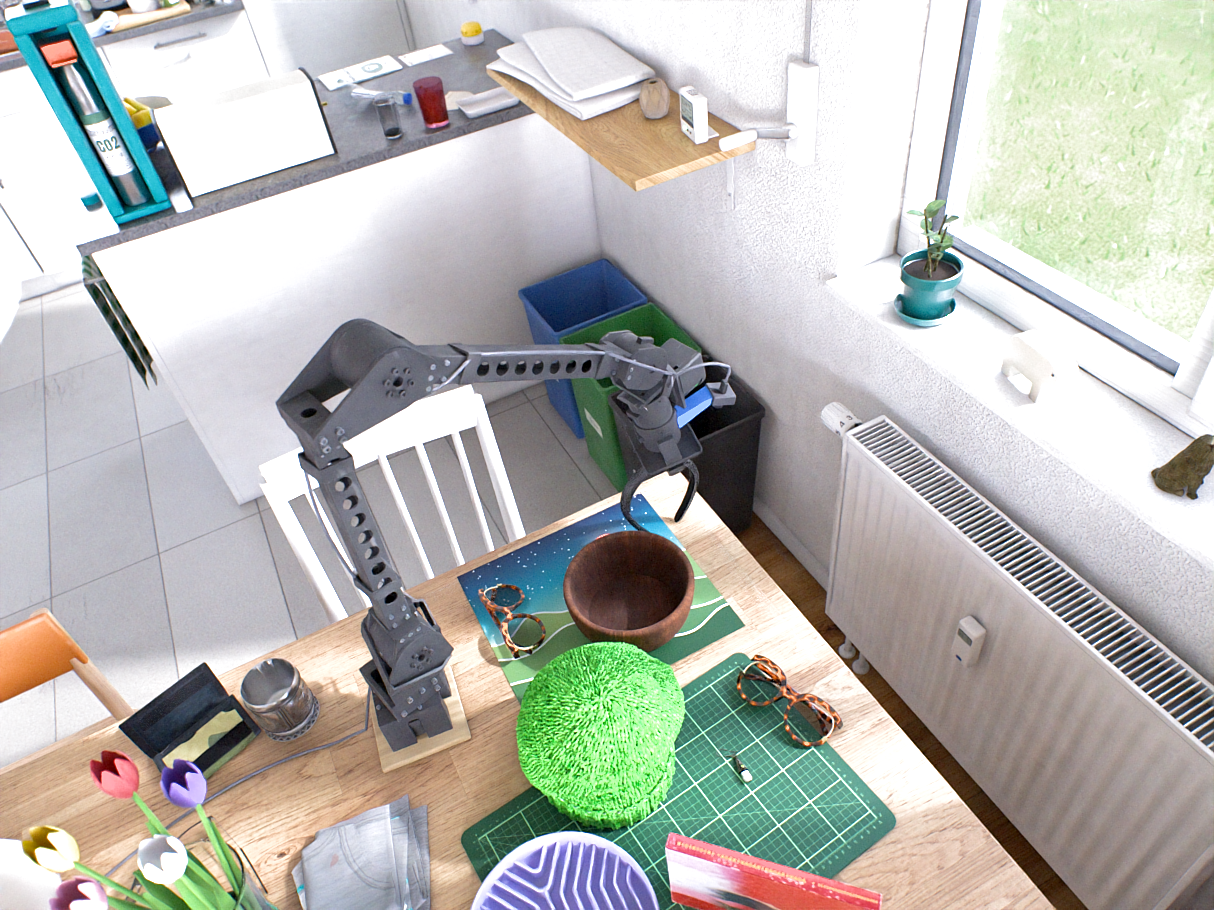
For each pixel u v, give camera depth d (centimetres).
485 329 268.1
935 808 104.2
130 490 275.3
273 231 220.9
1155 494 117.7
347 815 111.8
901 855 100.8
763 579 131.1
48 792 118.9
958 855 100.1
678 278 227.5
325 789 114.7
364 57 370.5
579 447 266.3
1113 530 126.4
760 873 87.3
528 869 102.1
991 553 136.9
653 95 176.8
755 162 173.2
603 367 109.4
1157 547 120.4
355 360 84.6
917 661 168.8
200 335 228.0
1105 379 133.9
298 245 226.0
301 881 105.0
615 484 249.5
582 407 245.8
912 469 154.6
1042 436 127.8
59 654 138.9
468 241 247.8
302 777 116.3
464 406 150.9
